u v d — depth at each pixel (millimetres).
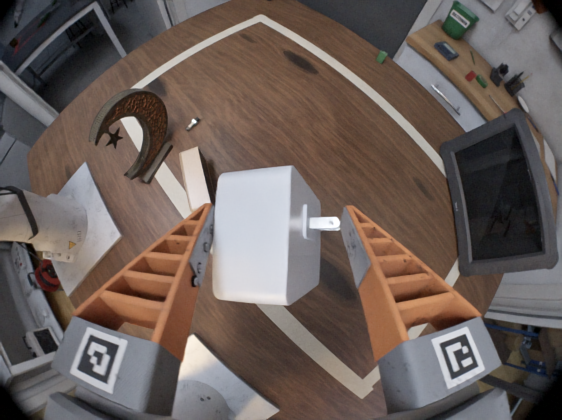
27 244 1081
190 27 622
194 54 580
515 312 523
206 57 576
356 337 410
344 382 379
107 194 455
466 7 515
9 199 196
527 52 411
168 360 52
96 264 405
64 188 434
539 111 529
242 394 351
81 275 385
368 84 581
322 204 479
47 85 1543
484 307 429
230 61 574
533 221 267
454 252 467
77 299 381
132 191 462
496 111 541
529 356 915
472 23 505
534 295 400
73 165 468
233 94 541
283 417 350
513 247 310
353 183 496
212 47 590
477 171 420
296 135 518
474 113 602
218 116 521
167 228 447
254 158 497
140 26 1769
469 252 424
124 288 70
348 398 367
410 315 65
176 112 520
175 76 553
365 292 83
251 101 537
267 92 547
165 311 59
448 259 462
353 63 602
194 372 357
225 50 587
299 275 111
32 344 553
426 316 68
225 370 364
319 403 363
